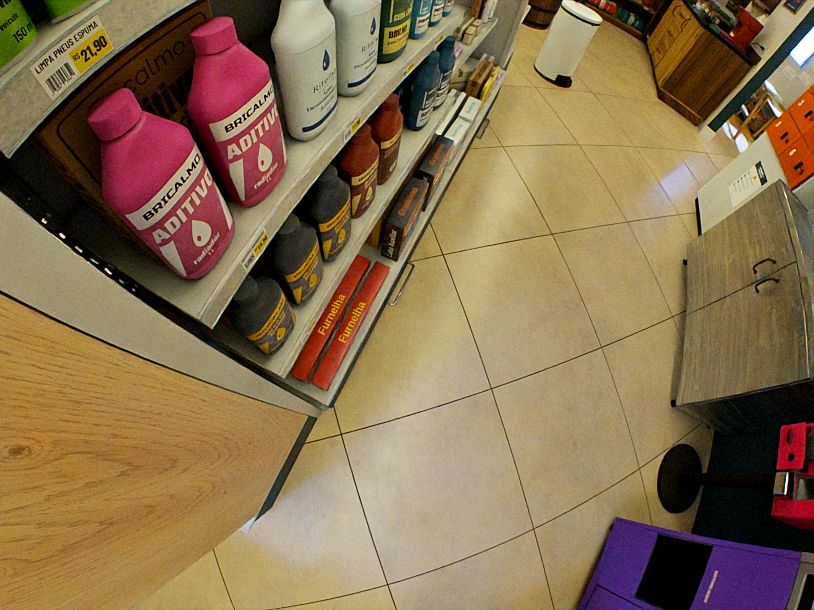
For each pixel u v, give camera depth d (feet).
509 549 3.616
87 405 0.515
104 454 0.602
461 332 4.448
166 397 0.800
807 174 2.654
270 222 1.419
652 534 2.895
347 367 3.388
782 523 2.253
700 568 2.576
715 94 6.102
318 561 3.418
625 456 4.084
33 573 0.389
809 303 2.198
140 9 0.470
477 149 5.540
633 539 3.129
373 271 3.503
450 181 4.830
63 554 0.492
